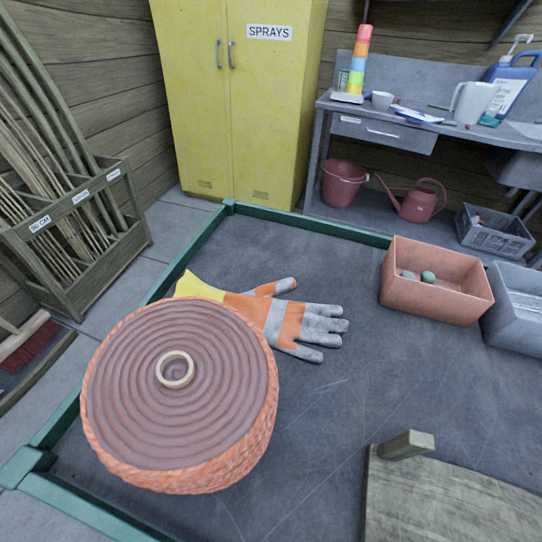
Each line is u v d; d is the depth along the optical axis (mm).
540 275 411
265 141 1623
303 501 251
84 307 1291
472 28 1259
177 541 225
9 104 1004
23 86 988
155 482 141
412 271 496
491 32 1251
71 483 251
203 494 251
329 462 279
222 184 1950
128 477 142
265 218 590
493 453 286
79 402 293
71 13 1128
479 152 1612
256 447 177
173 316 220
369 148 1861
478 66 1327
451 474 258
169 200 2131
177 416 165
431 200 1622
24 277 1189
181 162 1920
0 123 954
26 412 984
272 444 291
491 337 380
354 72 1340
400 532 225
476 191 1786
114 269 1451
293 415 316
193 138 1752
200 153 1820
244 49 1281
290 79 1325
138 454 147
